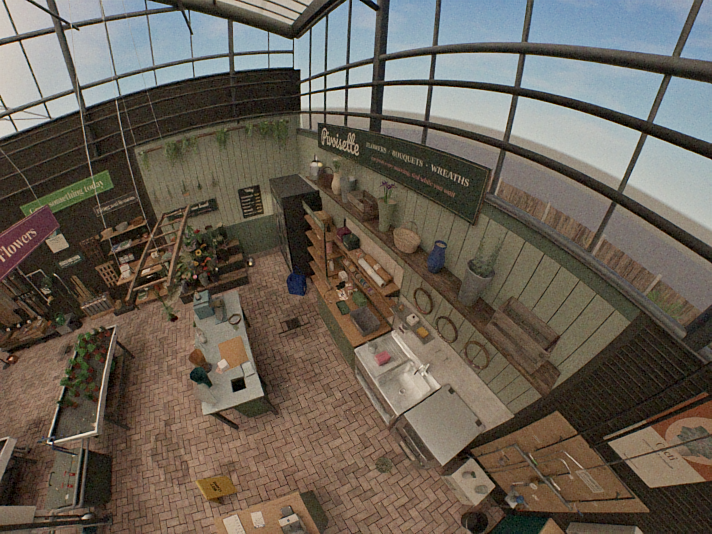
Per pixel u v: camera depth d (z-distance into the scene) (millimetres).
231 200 4410
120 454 1675
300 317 4253
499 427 1639
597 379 832
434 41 1150
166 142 2873
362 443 2579
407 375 2797
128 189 2955
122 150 2456
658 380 506
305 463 2299
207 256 4410
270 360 3491
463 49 993
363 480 2169
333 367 3498
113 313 3650
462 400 2059
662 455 415
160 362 3067
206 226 4284
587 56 481
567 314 1003
